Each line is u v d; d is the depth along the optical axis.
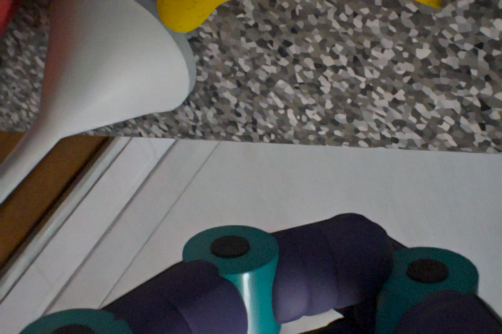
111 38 0.532
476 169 1.641
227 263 0.135
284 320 0.141
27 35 0.623
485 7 0.431
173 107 0.586
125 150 0.961
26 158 0.516
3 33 0.574
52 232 0.897
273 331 0.141
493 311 0.141
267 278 0.136
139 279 1.029
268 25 0.507
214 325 0.129
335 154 1.305
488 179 1.680
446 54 0.462
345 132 0.540
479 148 0.498
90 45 0.532
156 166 1.014
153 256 1.044
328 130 0.546
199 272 0.132
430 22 0.453
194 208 1.091
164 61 0.545
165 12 0.487
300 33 0.500
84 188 0.926
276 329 0.142
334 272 0.140
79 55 0.532
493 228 1.708
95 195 0.934
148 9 0.534
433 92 0.485
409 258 0.151
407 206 1.465
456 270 0.148
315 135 0.555
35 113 0.689
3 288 0.857
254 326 0.138
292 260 0.139
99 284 0.964
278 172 1.209
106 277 0.971
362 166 1.359
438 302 0.140
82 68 0.531
